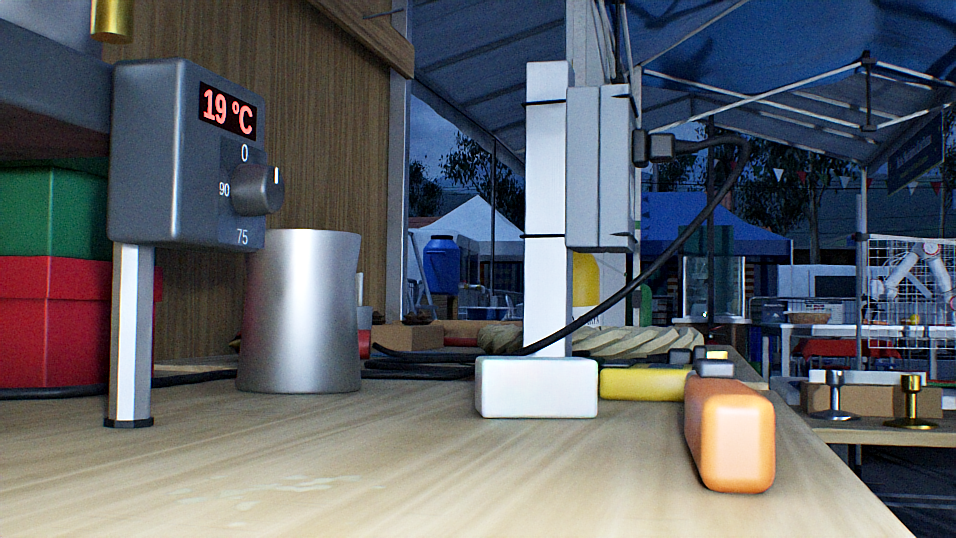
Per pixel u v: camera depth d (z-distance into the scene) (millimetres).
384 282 1923
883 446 6574
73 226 608
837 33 3741
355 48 1755
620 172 718
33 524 222
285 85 1462
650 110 10125
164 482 281
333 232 602
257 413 475
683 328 1153
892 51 3891
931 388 1523
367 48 1707
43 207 587
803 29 3708
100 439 369
